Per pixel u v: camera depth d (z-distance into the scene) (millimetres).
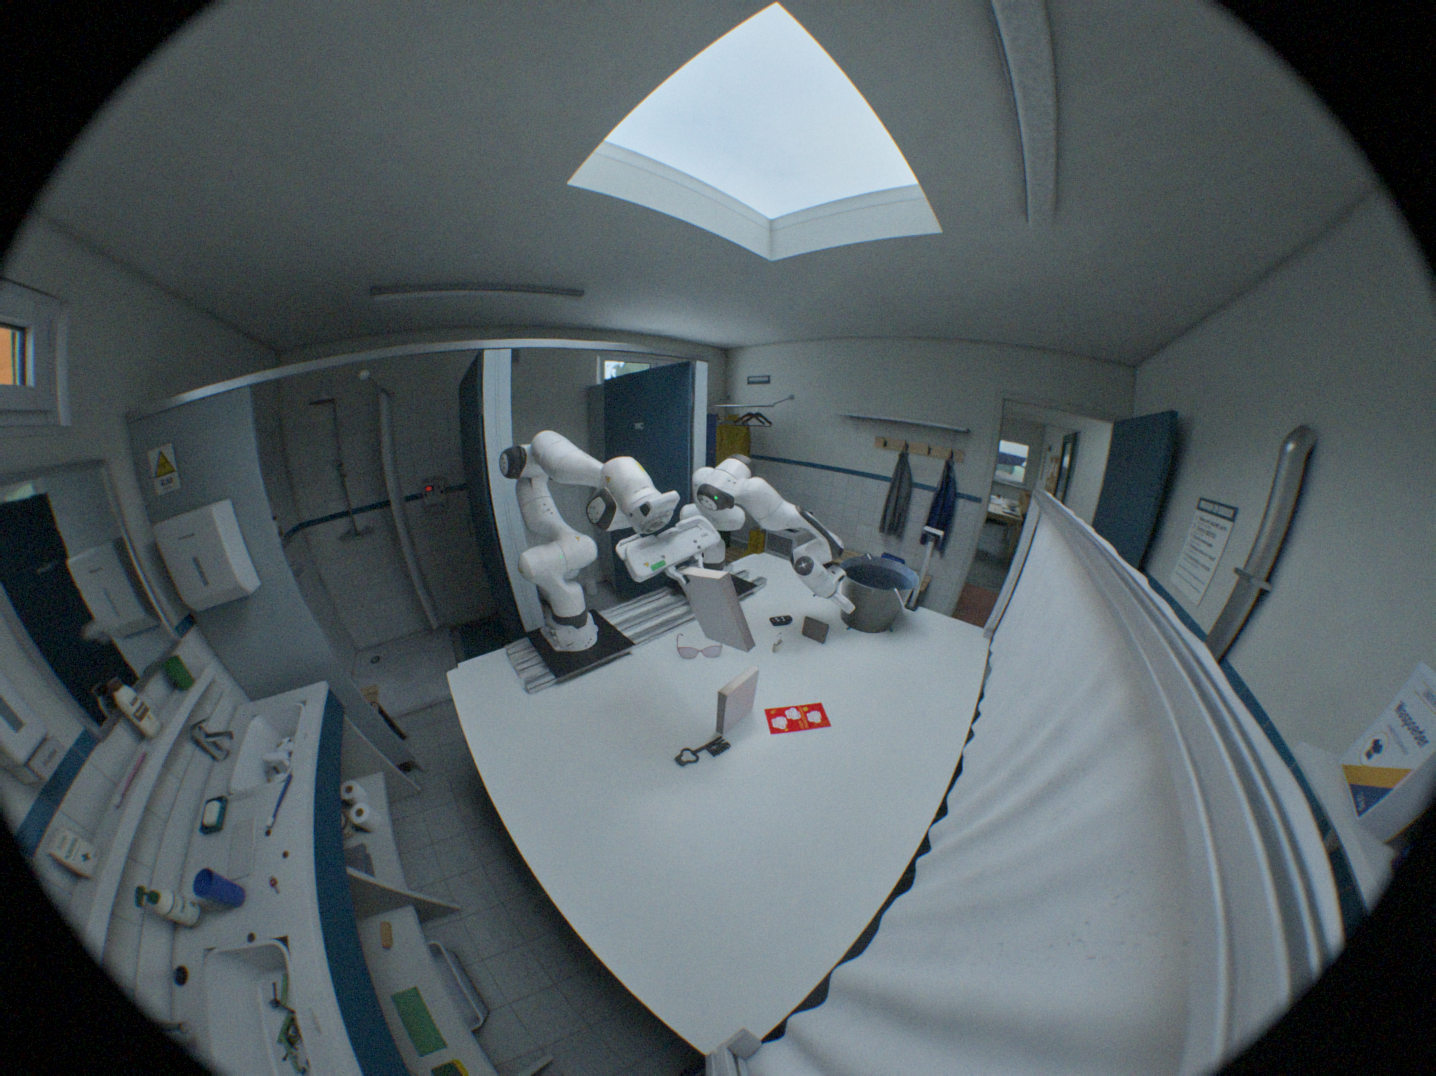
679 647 1049
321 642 648
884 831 443
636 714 818
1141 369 774
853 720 786
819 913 284
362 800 537
